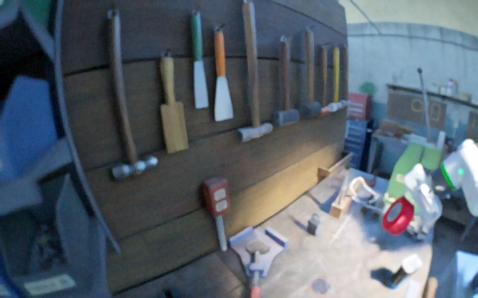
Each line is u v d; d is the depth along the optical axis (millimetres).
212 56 439
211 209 503
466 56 801
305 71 658
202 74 408
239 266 531
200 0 355
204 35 393
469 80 879
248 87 515
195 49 374
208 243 577
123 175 339
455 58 966
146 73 343
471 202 194
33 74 188
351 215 689
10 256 92
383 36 1711
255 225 737
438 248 973
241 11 429
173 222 475
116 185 359
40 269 136
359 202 710
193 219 515
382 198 750
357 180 841
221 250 599
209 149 491
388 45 1707
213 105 464
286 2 513
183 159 451
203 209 529
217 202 496
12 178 92
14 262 95
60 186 261
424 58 1356
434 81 1342
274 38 524
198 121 450
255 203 668
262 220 727
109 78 298
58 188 258
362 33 1937
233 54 456
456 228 1036
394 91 1863
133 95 339
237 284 469
